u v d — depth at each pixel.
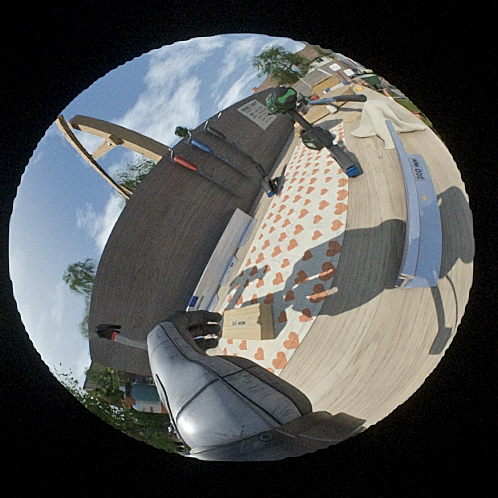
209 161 0.447
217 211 0.488
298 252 0.238
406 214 0.083
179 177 0.403
